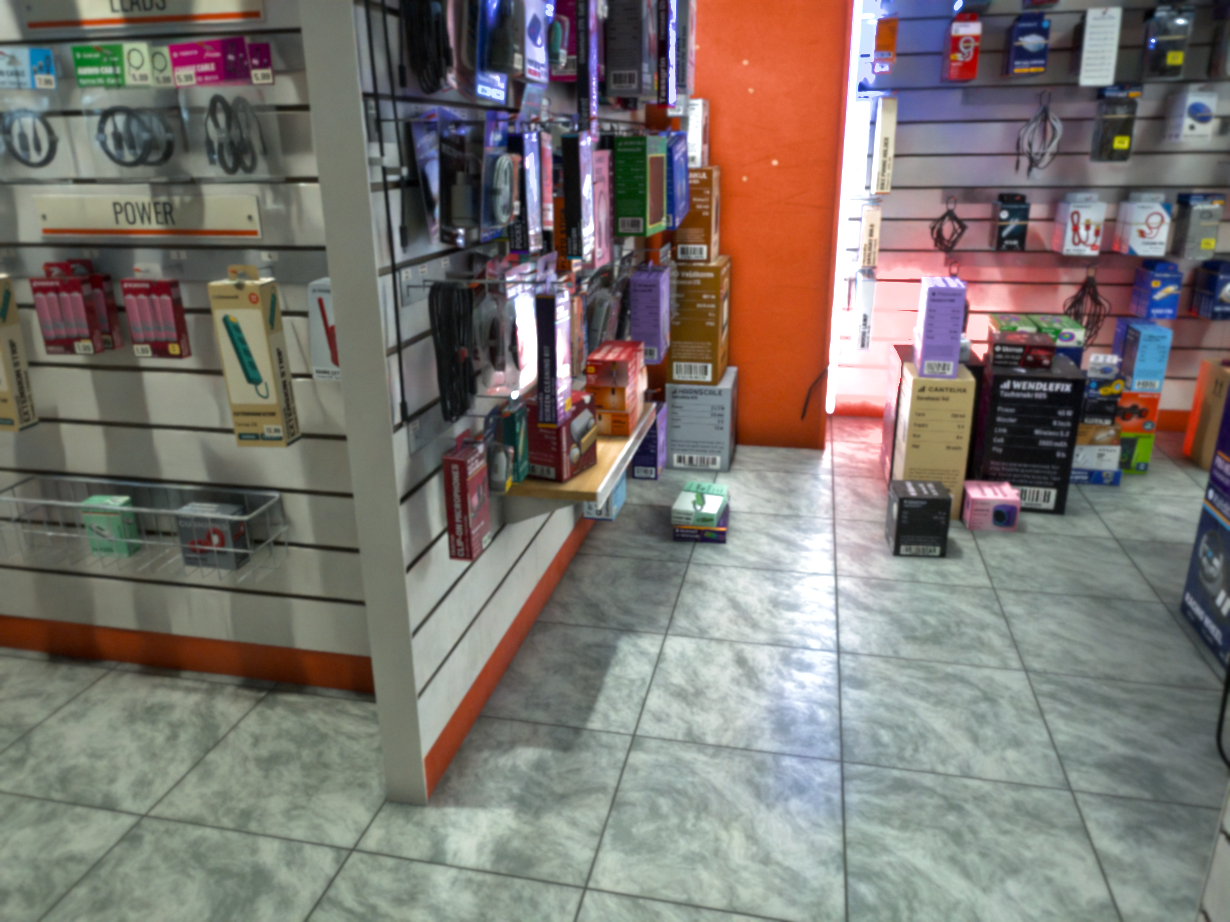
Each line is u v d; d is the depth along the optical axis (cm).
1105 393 249.6
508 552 166.4
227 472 154.3
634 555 216.6
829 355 278.8
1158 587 197.8
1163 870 121.4
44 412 158.7
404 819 132.5
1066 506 242.1
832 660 171.6
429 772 136.1
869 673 167.3
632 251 234.7
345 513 151.7
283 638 163.2
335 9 100.4
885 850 125.5
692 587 200.6
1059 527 229.1
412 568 125.3
